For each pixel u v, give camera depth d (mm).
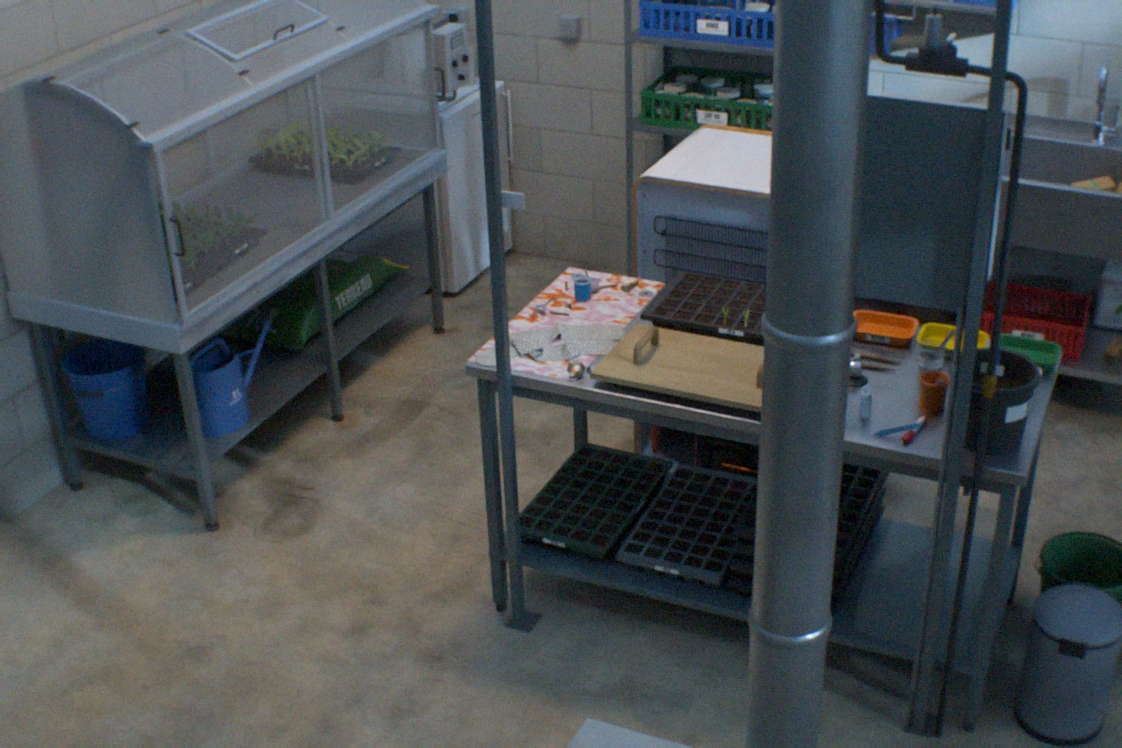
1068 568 4021
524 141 6252
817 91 1644
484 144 3382
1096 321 5260
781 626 2038
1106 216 4665
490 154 3388
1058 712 3524
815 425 1867
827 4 1592
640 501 4182
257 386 4977
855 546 3740
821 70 1631
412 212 5975
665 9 5218
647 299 4089
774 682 2094
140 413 4692
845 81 1640
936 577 3396
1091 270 5402
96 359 4761
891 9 5276
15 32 4270
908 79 5375
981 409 3227
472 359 3789
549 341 3863
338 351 5199
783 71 1661
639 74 5861
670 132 5433
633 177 6101
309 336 5206
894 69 5381
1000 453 3283
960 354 3338
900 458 3326
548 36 5959
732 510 4122
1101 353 5087
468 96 5933
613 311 4025
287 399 4890
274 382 5000
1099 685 3479
